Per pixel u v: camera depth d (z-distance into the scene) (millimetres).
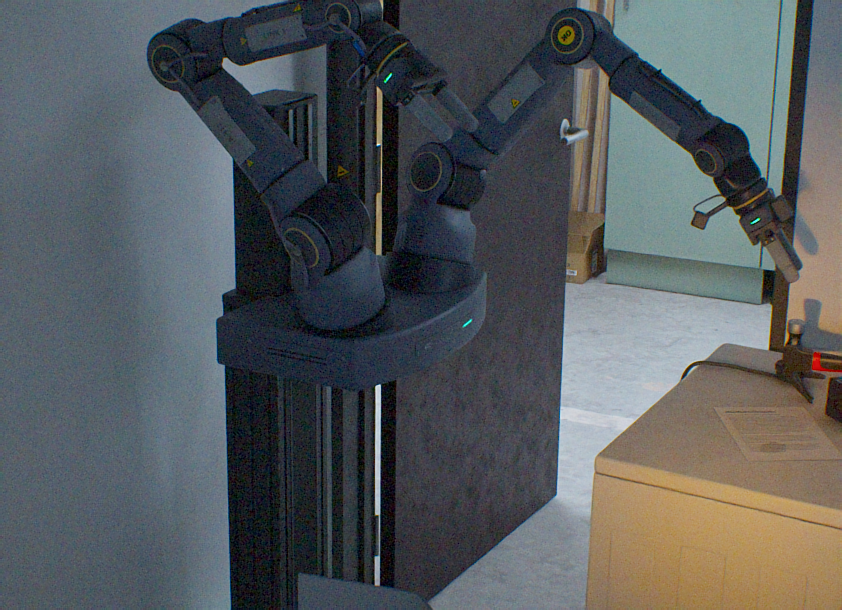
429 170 2816
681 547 2433
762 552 2372
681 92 2621
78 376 2699
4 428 2544
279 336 2594
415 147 3412
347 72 2657
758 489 2359
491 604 3824
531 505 4254
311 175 2516
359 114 3277
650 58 5934
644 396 5142
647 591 2482
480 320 2849
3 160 2450
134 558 2930
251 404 2858
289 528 2923
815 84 2796
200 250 2981
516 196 3874
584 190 6814
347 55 2648
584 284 6293
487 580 3939
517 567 4006
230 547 2962
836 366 2647
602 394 5155
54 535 2702
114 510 2850
